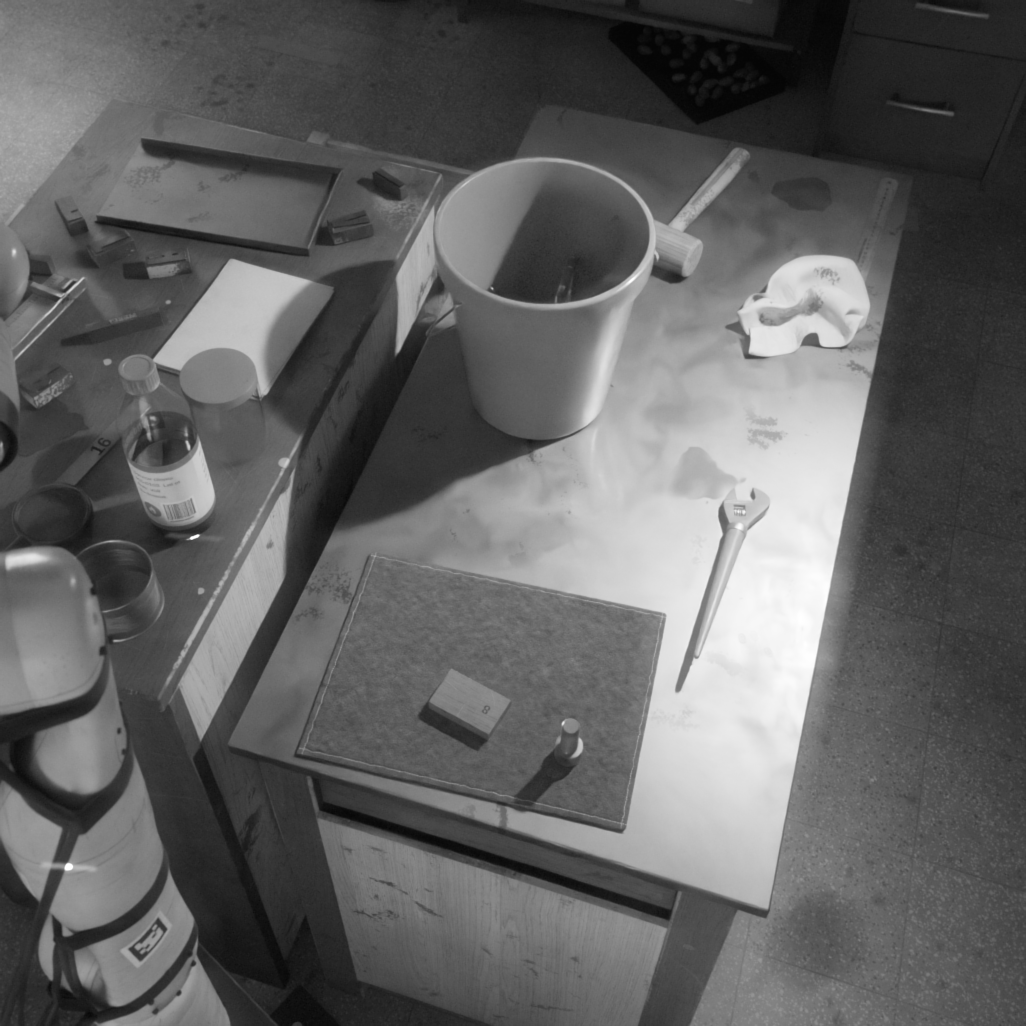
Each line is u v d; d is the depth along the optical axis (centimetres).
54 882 78.4
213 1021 119.4
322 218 175.6
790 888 224.7
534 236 165.7
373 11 380.7
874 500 275.3
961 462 281.8
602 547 157.1
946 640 254.9
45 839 81.1
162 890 93.5
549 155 201.7
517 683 145.3
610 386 173.0
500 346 151.4
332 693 144.3
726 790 138.4
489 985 184.0
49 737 78.7
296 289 168.0
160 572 142.2
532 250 167.2
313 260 172.3
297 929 212.4
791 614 151.7
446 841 166.0
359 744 140.6
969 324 306.9
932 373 297.4
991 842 230.4
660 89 359.6
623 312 151.5
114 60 364.2
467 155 342.5
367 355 171.3
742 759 140.5
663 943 152.5
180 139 186.8
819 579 154.7
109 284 169.0
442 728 141.9
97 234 174.6
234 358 146.2
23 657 67.9
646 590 153.4
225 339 162.5
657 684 145.9
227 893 181.8
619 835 135.2
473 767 139.2
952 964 217.7
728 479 163.6
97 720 73.9
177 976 102.2
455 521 159.2
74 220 172.8
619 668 146.6
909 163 339.8
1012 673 250.7
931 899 224.1
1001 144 323.7
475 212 159.1
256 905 185.6
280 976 208.8
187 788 153.9
